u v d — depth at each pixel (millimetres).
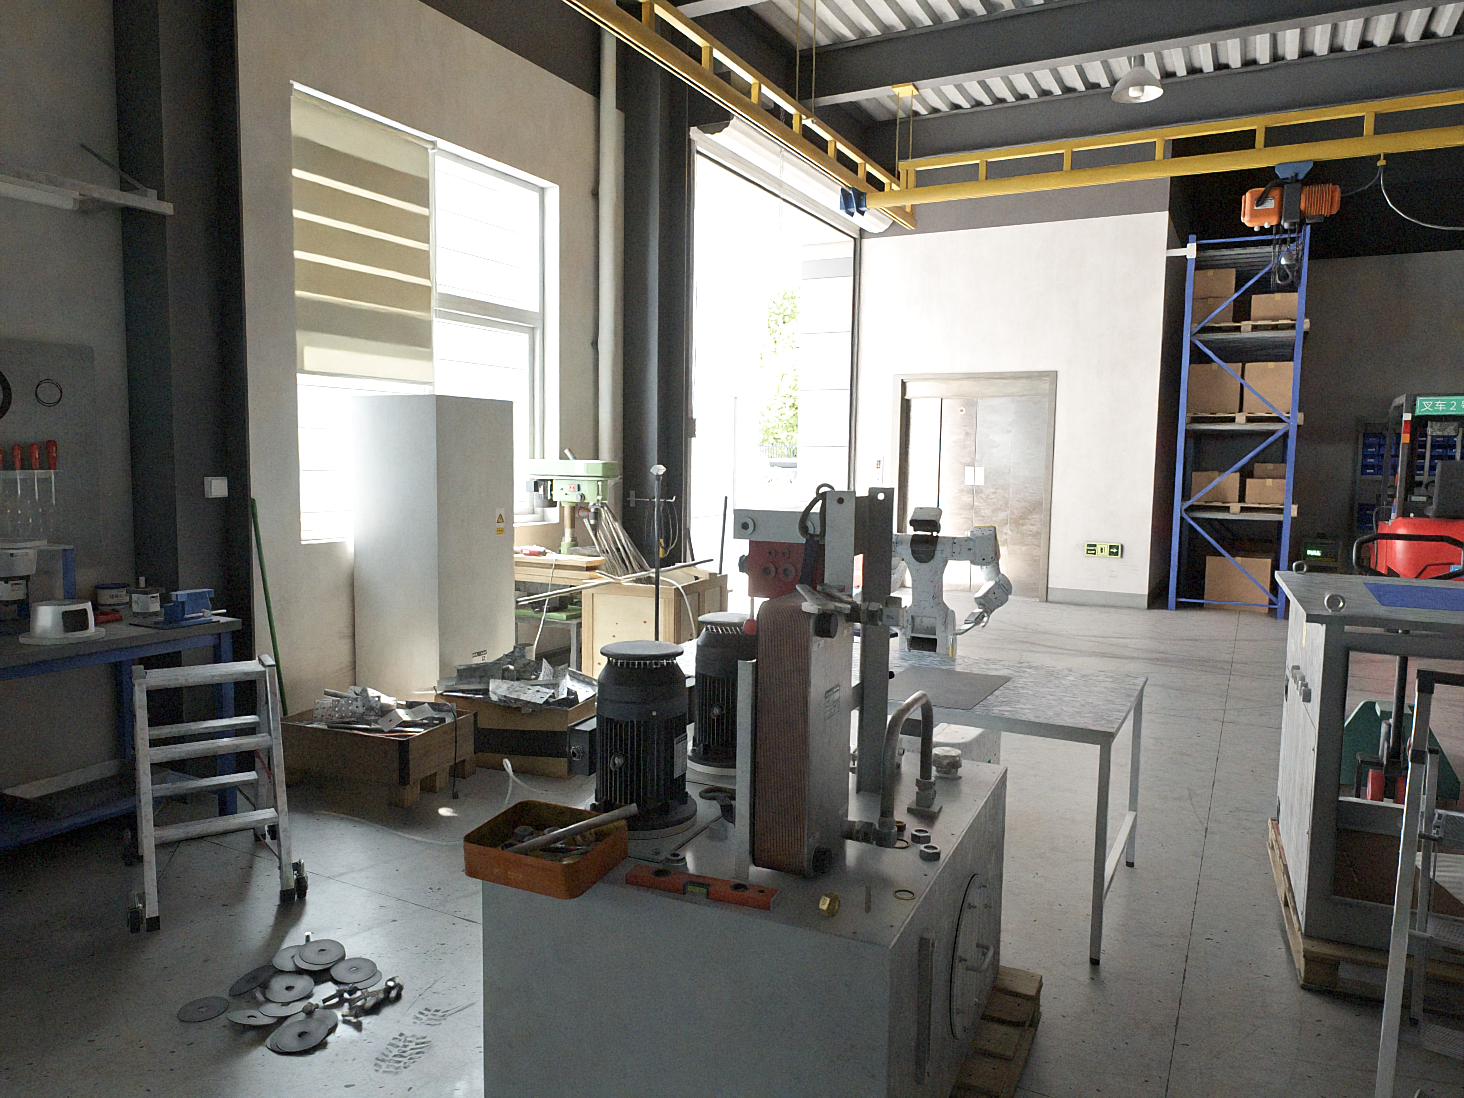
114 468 4209
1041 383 10716
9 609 3884
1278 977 2968
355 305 5327
